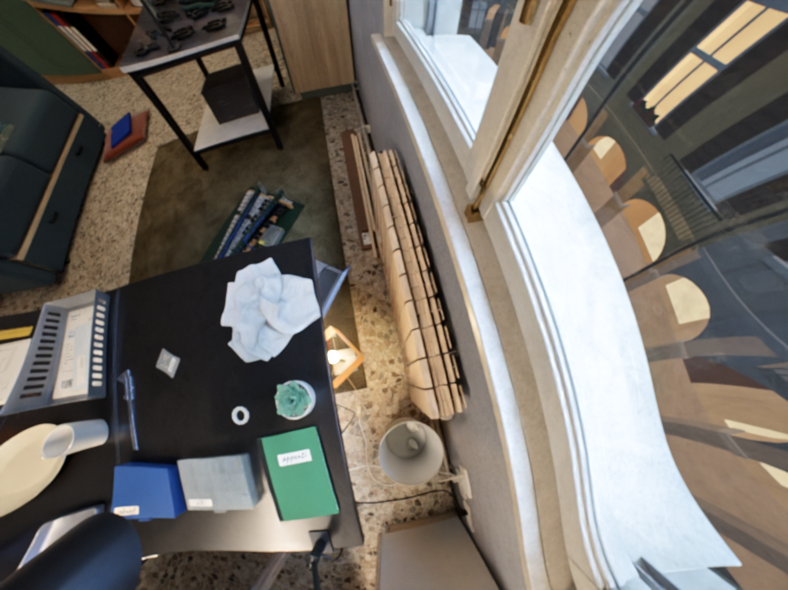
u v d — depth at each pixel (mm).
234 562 1043
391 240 802
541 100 258
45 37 2095
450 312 755
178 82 2265
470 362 656
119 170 1877
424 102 651
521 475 395
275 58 1792
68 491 517
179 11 1109
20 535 496
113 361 628
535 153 325
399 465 1132
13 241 1311
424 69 581
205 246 1583
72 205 1647
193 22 1059
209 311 673
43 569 233
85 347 633
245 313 643
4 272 1275
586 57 186
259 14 1425
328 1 1278
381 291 1495
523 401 434
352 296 1488
